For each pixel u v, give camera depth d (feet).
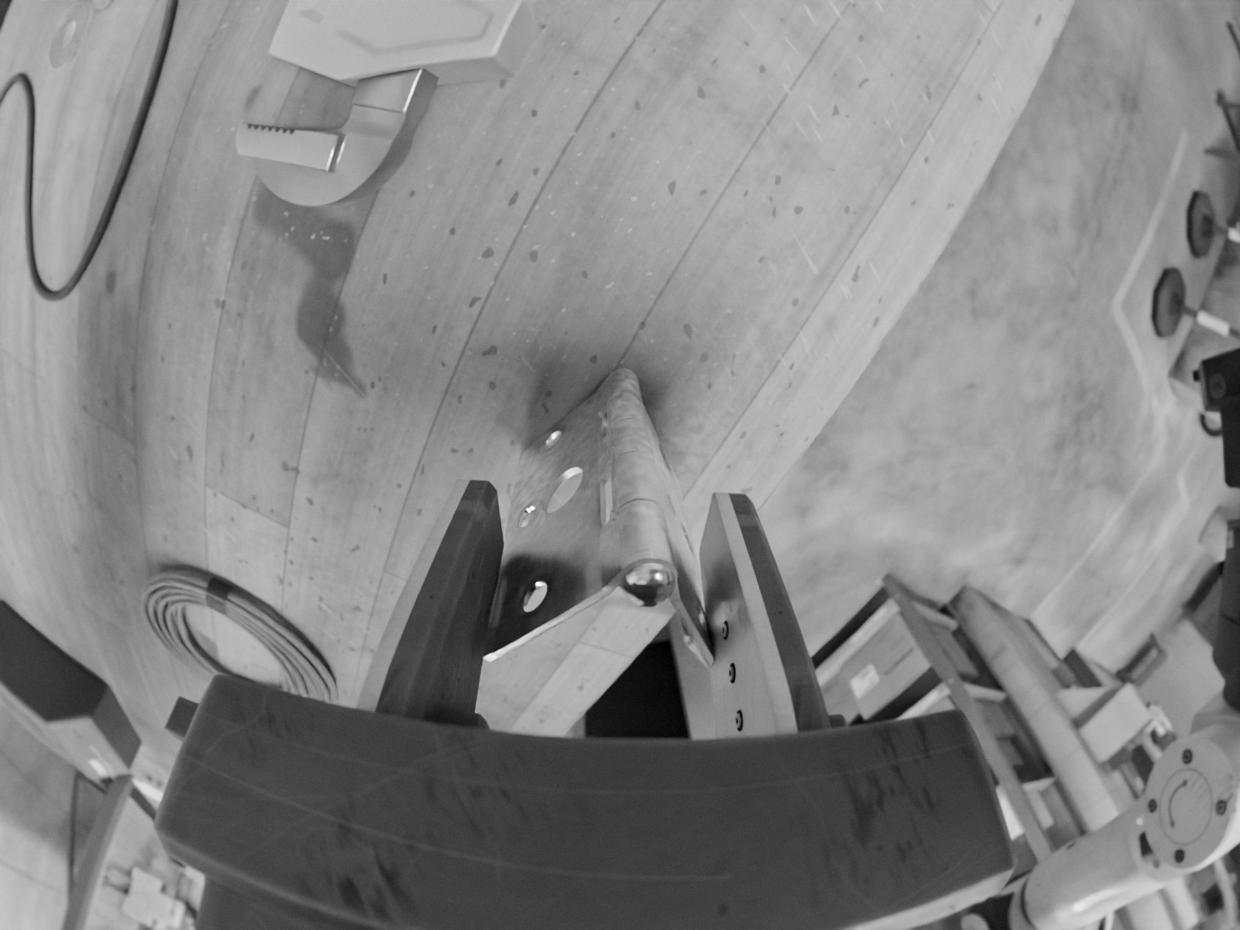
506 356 0.444
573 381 0.463
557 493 0.524
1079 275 3.257
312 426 0.456
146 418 0.418
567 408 0.476
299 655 0.587
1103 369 3.811
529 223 0.385
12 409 0.354
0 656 0.462
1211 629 7.155
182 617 0.590
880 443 4.029
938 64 0.311
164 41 0.201
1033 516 4.789
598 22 0.297
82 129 0.217
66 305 0.318
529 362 0.449
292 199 0.294
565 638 0.642
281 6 0.233
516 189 0.368
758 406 0.492
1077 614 6.353
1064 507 4.807
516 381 0.457
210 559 0.533
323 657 0.642
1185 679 7.445
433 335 0.426
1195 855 0.181
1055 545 5.165
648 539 0.258
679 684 1.265
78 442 0.412
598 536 0.295
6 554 0.487
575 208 0.382
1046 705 3.522
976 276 3.280
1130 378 3.899
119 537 0.499
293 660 0.589
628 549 0.256
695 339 0.452
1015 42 0.282
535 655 0.657
